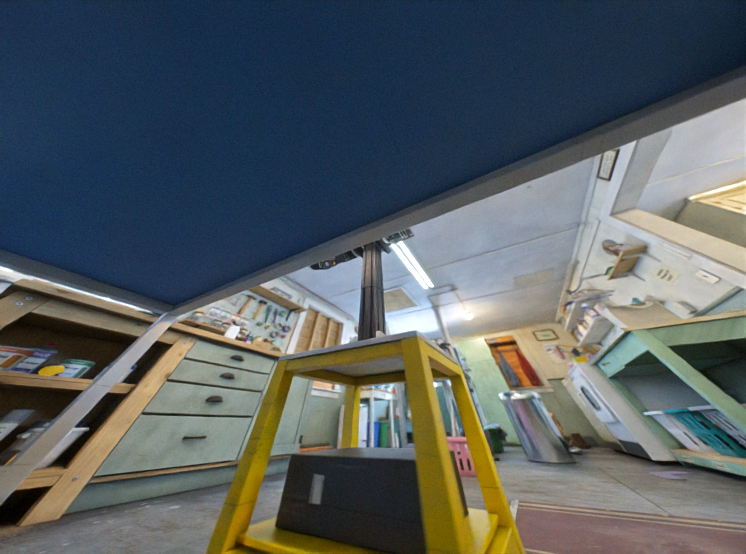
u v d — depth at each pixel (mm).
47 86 311
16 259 598
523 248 2522
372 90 318
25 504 876
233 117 344
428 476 238
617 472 1319
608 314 1472
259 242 575
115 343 1368
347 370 598
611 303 2392
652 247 1611
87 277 698
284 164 406
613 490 961
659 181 1836
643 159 1437
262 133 363
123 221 513
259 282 670
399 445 3058
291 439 1525
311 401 2495
